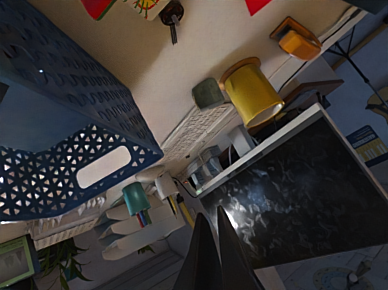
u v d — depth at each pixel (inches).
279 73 23.05
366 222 20.18
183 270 5.30
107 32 10.65
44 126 13.84
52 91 6.39
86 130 15.62
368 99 120.26
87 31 10.17
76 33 10.02
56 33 9.00
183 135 24.64
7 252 30.09
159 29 11.81
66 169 15.54
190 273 5.16
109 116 9.31
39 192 14.61
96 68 11.35
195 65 15.78
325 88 56.70
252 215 29.06
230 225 6.06
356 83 128.39
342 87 133.89
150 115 18.91
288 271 74.79
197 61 15.50
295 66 23.30
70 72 8.20
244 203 29.58
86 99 8.17
